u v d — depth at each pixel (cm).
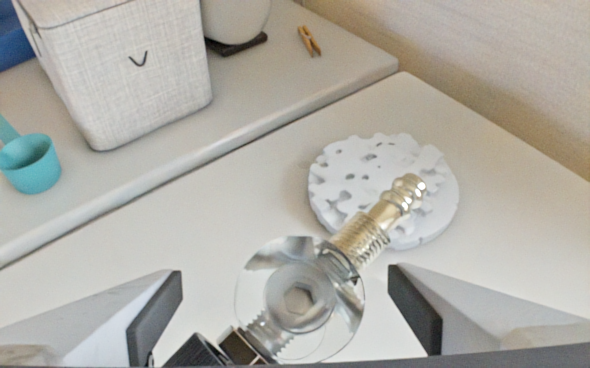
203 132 49.8
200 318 34.6
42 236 41.2
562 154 54.1
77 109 43.1
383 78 60.2
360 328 33.9
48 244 42.2
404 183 9.9
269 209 42.1
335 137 48.8
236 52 60.8
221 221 41.2
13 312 34.8
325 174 42.1
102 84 42.6
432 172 42.8
